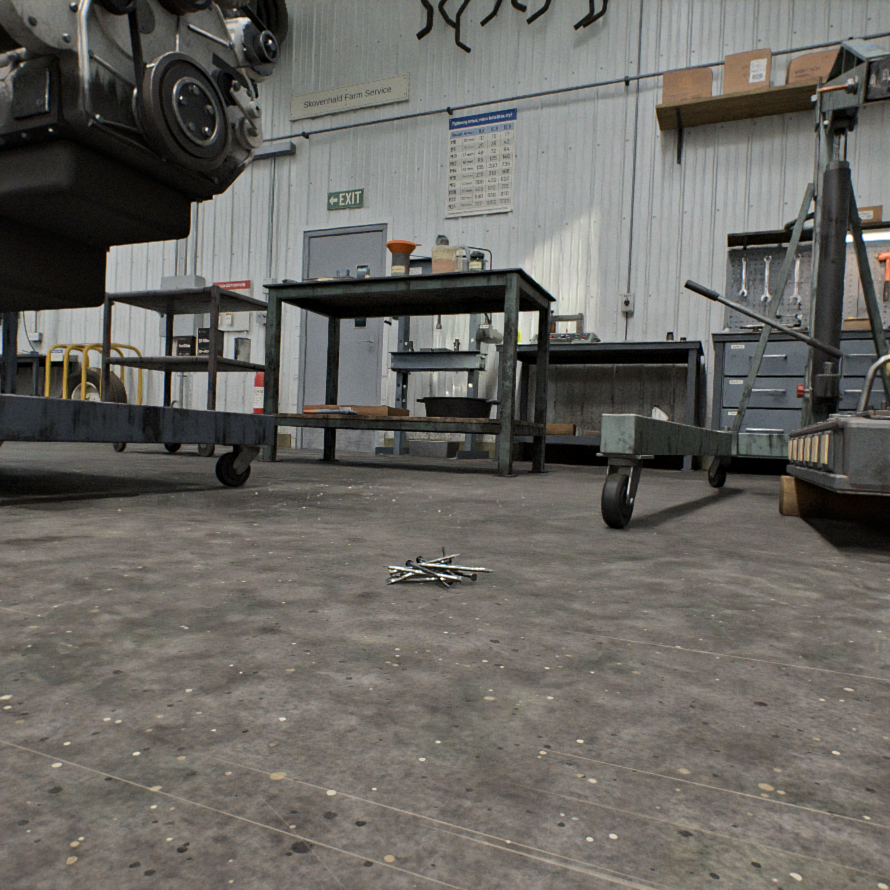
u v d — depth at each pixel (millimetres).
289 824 242
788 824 256
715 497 2037
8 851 221
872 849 242
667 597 638
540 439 3235
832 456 1004
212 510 1183
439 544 903
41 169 1350
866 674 437
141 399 7210
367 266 6146
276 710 341
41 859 218
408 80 5944
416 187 5950
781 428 4114
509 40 5615
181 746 299
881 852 241
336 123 6279
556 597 619
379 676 396
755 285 4870
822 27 4714
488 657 439
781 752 317
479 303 3366
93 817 242
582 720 344
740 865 230
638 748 315
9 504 1152
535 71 5526
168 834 234
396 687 379
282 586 618
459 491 1857
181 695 356
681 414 5070
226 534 915
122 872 213
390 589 623
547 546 924
